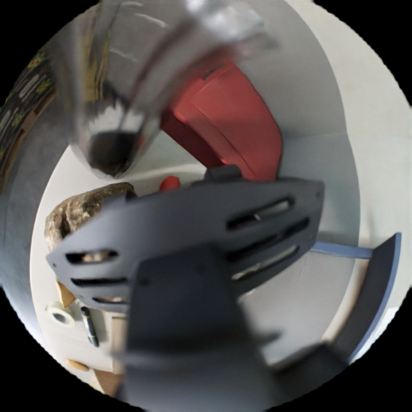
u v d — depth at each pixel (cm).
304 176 48.5
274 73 35.5
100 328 11.5
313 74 25.8
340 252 23.4
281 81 37.4
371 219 20.5
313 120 45.1
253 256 5.0
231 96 32.8
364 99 16.3
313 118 44.2
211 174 8.0
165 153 20.6
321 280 26.1
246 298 39.9
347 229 27.1
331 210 34.4
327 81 24.2
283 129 60.6
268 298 34.8
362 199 25.5
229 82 32.3
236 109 34.2
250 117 38.9
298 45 17.9
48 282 7.4
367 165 26.0
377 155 21.7
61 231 7.0
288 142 63.3
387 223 14.1
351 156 33.1
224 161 33.1
